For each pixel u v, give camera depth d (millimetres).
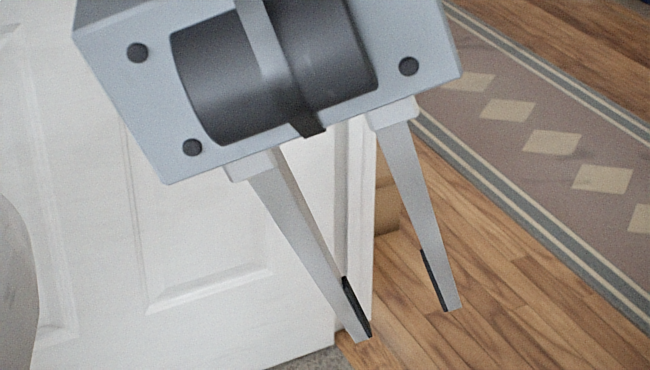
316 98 267
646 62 3179
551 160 2632
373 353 1969
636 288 2153
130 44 267
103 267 1613
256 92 262
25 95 1408
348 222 1877
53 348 1644
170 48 269
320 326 1936
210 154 295
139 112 282
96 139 1491
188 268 1703
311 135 294
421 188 337
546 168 2596
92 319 1654
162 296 1711
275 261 1793
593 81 3058
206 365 1836
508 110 2884
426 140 2729
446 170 2594
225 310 1792
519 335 2023
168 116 284
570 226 2361
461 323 2056
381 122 310
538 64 3160
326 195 1775
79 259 1583
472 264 2235
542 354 1973
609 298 2123
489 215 2409
